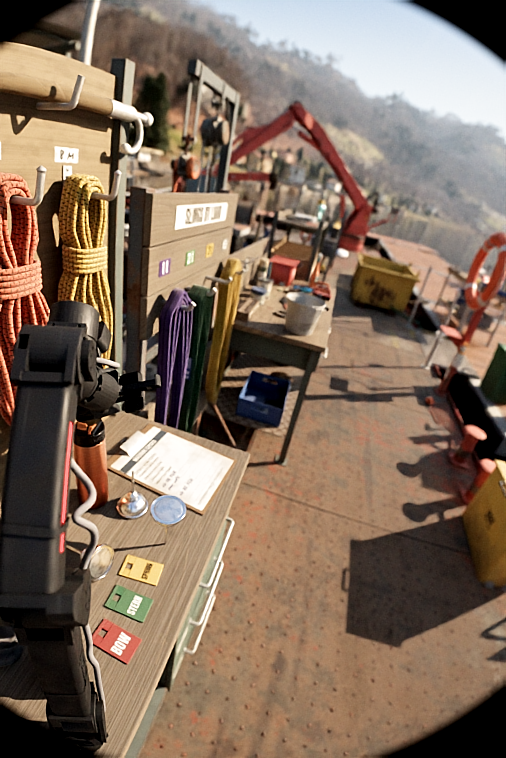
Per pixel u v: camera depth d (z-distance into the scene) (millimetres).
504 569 1623
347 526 1928
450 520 2071
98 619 629
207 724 1055
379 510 2066
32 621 304
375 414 3000
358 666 1297
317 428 2682
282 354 1991
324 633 1404
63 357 338
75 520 345
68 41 2545
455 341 3339
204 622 1222
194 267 1335
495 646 1390
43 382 325
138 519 843
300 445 2472
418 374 3887
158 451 1047
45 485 298
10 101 493
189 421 1640
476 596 1628
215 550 1163
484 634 1446
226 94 1993
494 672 1272
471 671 1287
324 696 1186
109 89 698
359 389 3340
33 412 316
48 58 522
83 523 350
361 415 2948
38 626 308
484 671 1282
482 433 2465
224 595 1489
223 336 1737
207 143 2072
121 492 902
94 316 444
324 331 2047
